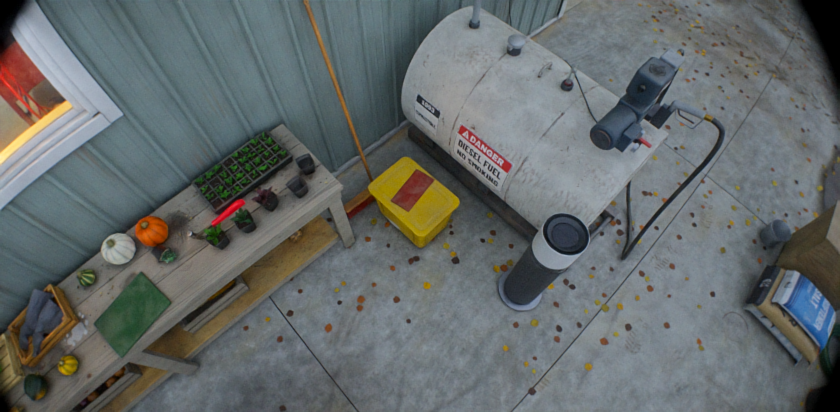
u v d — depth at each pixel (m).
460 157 2.639
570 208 2.145
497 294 2.758
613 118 1.815
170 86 1.712
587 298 2.737
